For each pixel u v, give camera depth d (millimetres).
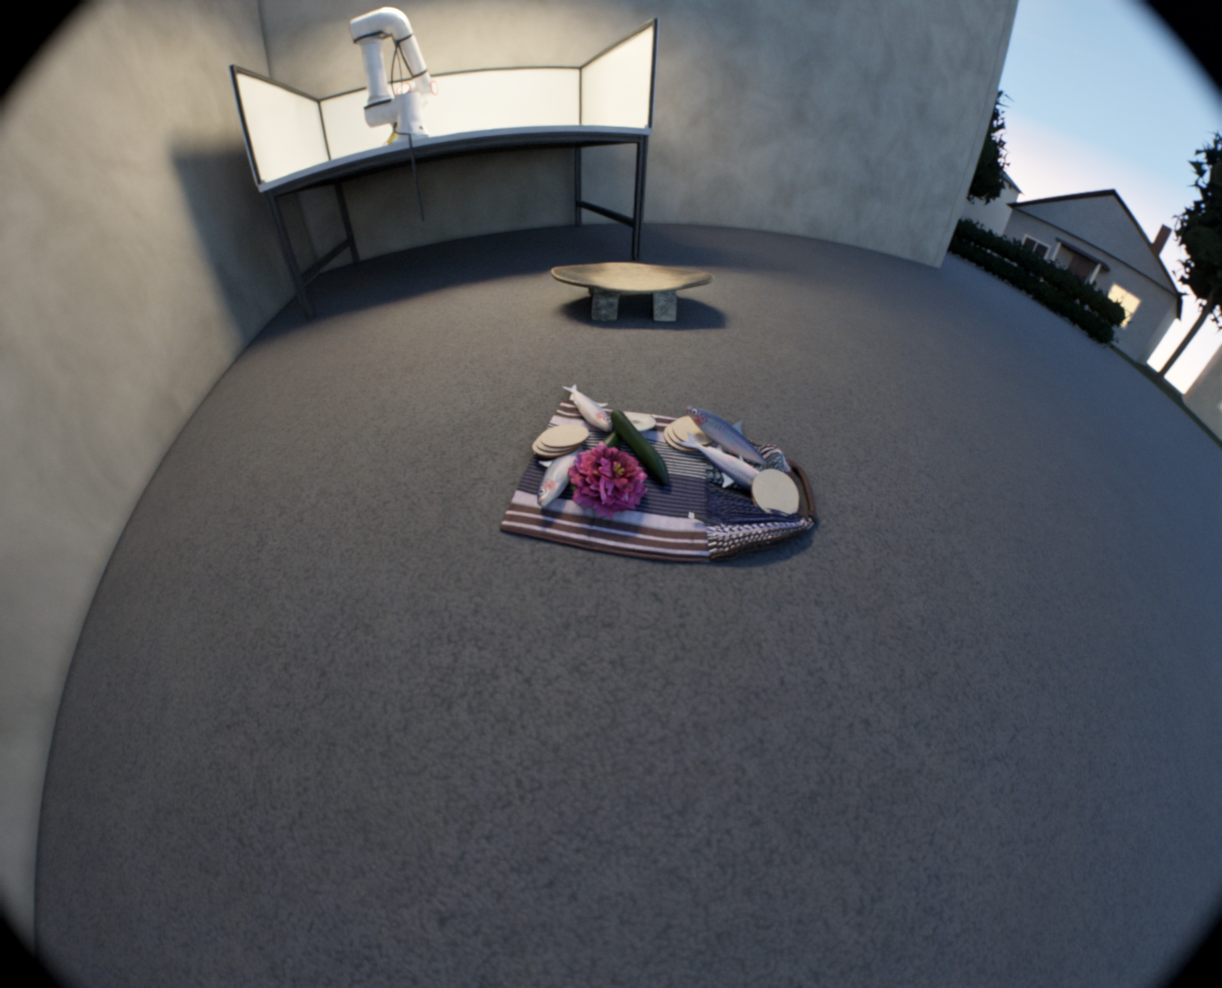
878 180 2742
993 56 1332
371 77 825
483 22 1248
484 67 1515
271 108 828
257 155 843
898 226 3231
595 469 666
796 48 1649
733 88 1947
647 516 685
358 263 2220
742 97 2016
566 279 1189
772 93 1994
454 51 1361
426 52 1305
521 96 1731
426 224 2287
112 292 511
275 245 1537
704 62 1752
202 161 752
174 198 671
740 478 734
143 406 715
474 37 1319
